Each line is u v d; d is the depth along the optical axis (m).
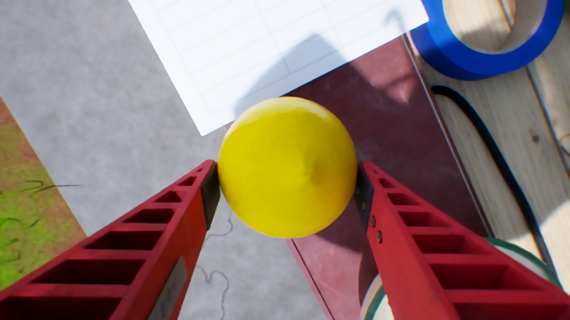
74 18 0.946
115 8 0.952
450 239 0.084
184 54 0.164
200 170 0.121
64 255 0.074
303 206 0.104
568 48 0.253
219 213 1.033
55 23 0.943
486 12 0.245
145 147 0.996
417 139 0.180
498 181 0.259
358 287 0.186
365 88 0.175
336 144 0.108
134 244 0.087
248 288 1.064
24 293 0.064
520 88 0.253
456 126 0.252
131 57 0.969
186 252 0.094
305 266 0.182
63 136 0.975
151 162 1.002
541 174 0.261
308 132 0.104
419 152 0.181
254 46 0.166
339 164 0.107
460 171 0.184
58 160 0.980
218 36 0.164
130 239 0.086
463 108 0.246
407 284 0.078
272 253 1.059
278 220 0.107
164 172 1.008
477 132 0.254
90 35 0.954
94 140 0.983
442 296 0.064
